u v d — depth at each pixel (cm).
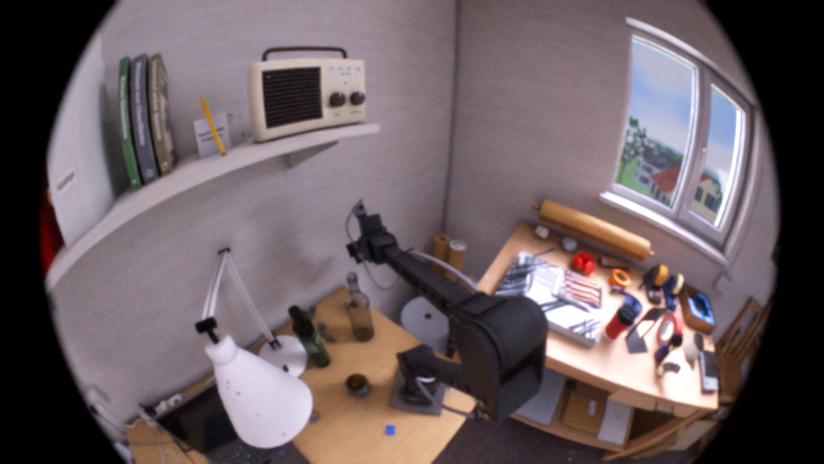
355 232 93.0
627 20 38.0
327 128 40.1
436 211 143.7
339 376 60.4
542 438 78.2
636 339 47.8
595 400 72.3
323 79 33.7
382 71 72.3
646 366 37.4
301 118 35.1
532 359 21.3
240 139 36.7
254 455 29.6
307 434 41.7
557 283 72.0
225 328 54.6
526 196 113.1
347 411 50.4
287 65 27.7
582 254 85.8
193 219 40.8
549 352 53.0
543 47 73.0
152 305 31.9
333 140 37.4
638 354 42.6
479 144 118.3
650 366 36.5
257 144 31.0
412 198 117.5
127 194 16.5
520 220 120.7
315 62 31.0
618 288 66.8
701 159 41.0
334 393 55.0
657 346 41.5
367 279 110.5
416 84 88.7
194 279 43.8
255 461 27.9
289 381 27.5
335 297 89.7
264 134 30.3
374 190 93.4
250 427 17.8
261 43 37.4
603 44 53.2
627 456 37.9
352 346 70.8
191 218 40.3
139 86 11.3
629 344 47.2
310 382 57.0
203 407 27.4
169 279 36.8
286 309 75.2
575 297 63.3
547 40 69.9
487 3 75.4
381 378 61.2
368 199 92.5
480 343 17.7
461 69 104.1
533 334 18.3
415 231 131.4
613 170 83.6
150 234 30.6
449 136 125.3
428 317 114.3
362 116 43.6
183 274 40.6
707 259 44.1
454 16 87.3
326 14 45.8
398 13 63.9
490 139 113.0
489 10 77.2
